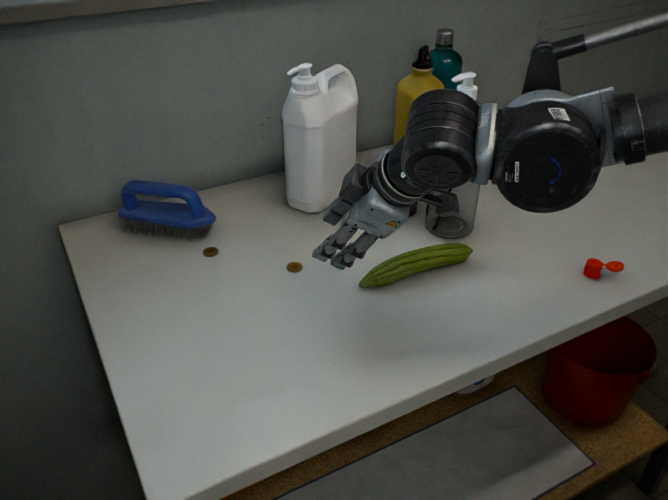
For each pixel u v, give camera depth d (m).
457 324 0.845
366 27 1.139
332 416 0.714
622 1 1.430
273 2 1.029
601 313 0.868
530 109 0.582
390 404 0.729
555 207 0.594
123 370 0.771
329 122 0.996
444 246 0.935
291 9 1.051
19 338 1.121
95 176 1.034
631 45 1.524
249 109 1.108
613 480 1.618
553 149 0.562
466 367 0.779
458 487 1.327
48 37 0.895
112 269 0.941
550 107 0.575
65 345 1.176
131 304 0.875
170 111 1.039
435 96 0.611
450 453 1.397
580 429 1.456
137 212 1.006
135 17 0.938
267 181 1.170
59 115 0.957
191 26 0.984
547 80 0.632
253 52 1.057
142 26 0.949
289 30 1.068
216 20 0.999
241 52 1.046
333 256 0.802
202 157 1.112
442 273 0.938
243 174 1.172
